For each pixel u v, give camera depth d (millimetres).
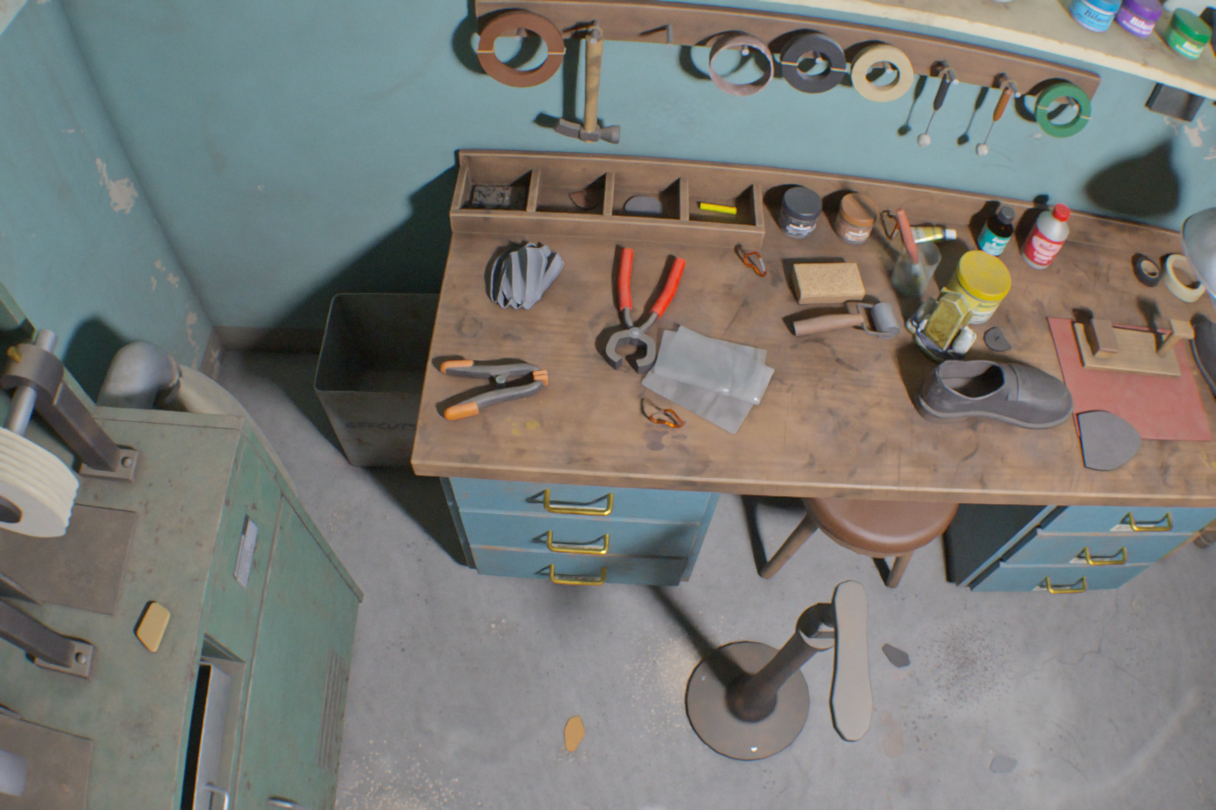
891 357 1365
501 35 1213
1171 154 1302
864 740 1658
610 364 1332
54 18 1103
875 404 1321
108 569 951
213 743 999
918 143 1305
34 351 801
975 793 1596
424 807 1565
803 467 1265
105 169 1377
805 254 1461
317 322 1937
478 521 1484
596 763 1626
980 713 1683
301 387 2011
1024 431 1309
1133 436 1301
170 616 933
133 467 1008
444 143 1448
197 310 1865
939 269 1462
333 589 1498
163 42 1215
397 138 1437
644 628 1767
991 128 1258
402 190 1553
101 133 1339
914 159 1415
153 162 1468
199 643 931
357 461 1891
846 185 1464
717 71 1287
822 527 1512
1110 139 1302
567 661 1727
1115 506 1294
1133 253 1522
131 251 1524
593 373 1329
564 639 1749
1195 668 1719
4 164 1060
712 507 1431
